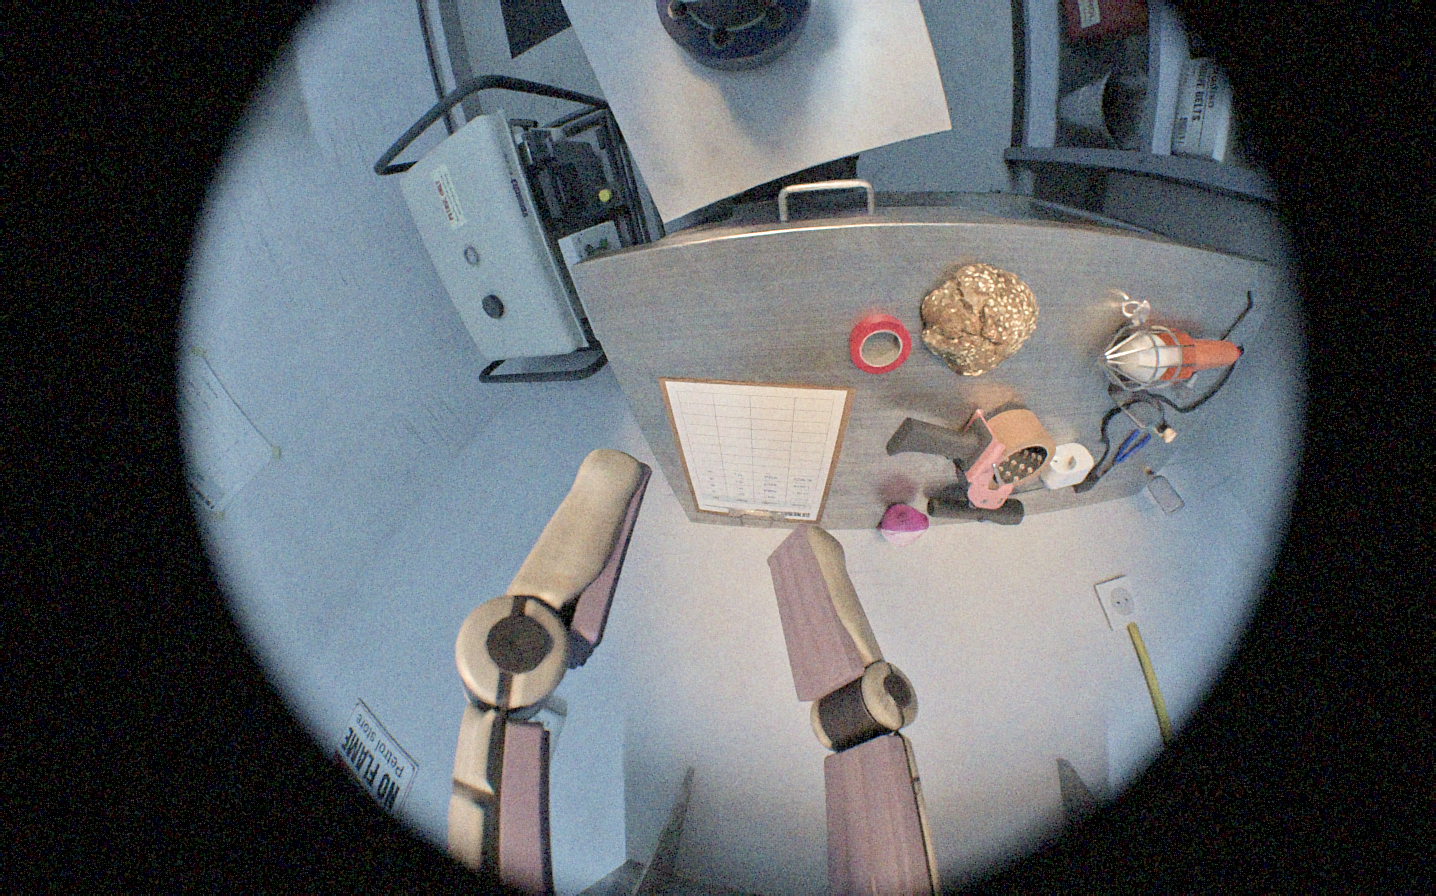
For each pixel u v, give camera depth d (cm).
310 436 39.8
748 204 80.2
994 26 49.4
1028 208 65.0
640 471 5.6
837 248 24.6
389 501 58.4
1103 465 34.5
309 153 31.6
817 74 27.5
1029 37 42.9
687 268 27.7
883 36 23.4
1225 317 16.5
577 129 84.7
